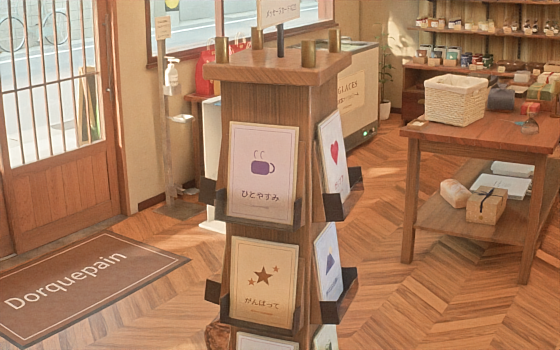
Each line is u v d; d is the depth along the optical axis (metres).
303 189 0.967
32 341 2.470
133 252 3.437
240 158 0.998
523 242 2.801
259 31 1.120
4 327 2.559
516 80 3.888
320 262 1.018
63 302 2.842
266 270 1.008
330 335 1.102
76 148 3.677
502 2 5.567
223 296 1.026
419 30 5.765
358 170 1.084
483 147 2.895
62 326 2.621
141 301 2.902
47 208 3.507
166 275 3.181
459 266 3.104
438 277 3.013
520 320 2.490
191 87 4.421
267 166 0.980
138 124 4.019
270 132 0.978
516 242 2.818
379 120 5.901
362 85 5.165
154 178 4.166
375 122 5.451
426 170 4.654
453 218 3.188
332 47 1.067
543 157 2.700
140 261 3.327
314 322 1.014
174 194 4.050
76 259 3.323
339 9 6.122
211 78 0.991
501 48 5.630
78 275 3.135
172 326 2.679
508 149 2.769
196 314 2.789
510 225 3.016
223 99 1.011
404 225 3.178
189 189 4.017
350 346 2.470
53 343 2.480
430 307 2.727
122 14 3.847
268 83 0.955
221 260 3.356
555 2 5.007
